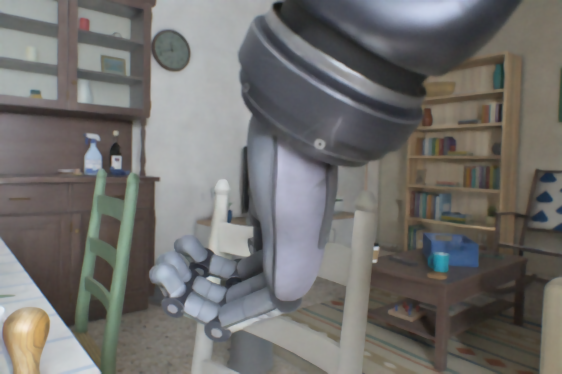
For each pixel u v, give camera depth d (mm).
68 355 503
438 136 4336
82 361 489
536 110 3644
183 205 3335
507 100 3567
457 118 4177
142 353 2117
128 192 1057
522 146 3732
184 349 2173
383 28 106
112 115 2669
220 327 189
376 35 107
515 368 2046
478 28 106
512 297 3189
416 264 2310
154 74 3135
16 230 2208
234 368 1945
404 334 2423
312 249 159
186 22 3283
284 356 2110
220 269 218
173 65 3216
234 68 3586
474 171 3867
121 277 1048
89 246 1308
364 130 119
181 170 3310
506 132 3582
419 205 4271
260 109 127
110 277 2530
